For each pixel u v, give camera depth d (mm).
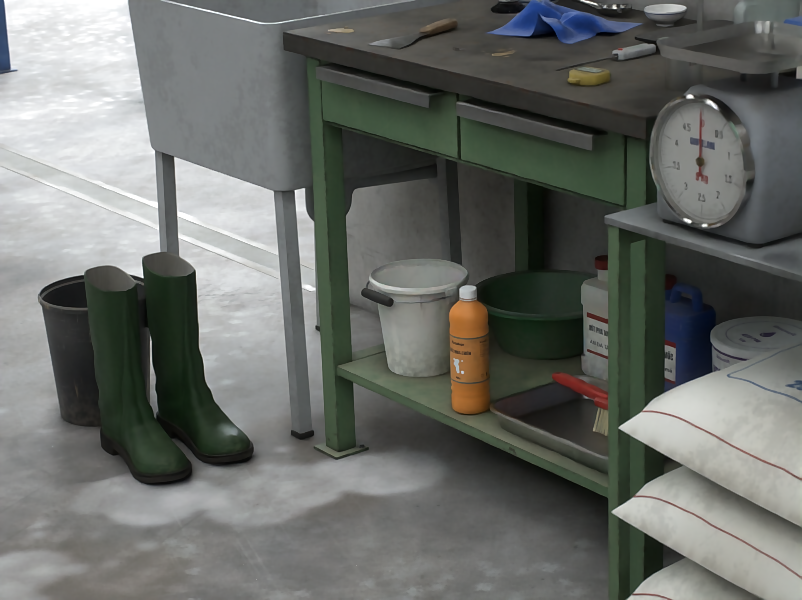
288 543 3609
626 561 3147
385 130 3609
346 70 3639
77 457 4023
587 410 3656
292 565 3523
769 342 3477
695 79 3161
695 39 2907
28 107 7071
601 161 3156
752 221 2778
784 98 2788
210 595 3424
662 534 3001
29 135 6668
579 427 3580
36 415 4250
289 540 3620
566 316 3833
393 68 3501
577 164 3204
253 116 3903
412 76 3461
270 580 3470
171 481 3892
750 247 2801
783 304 3705
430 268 3936
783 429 2835
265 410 4231
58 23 8608
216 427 3997
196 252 5335
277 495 3811
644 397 3201
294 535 3640
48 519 3744
